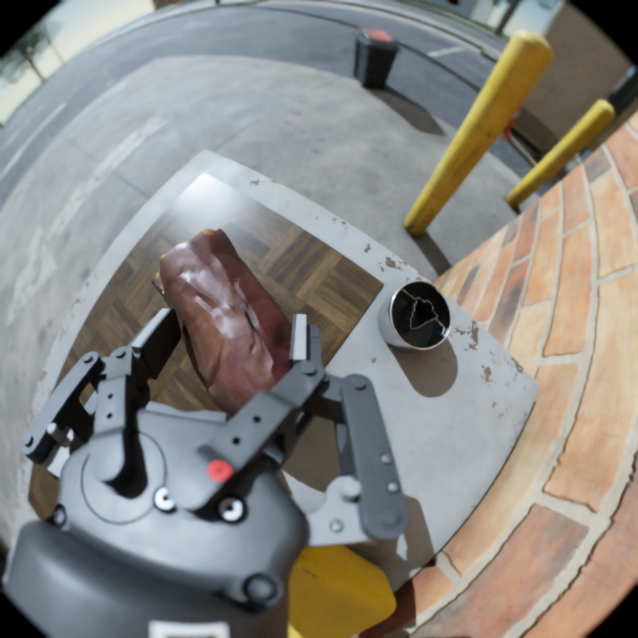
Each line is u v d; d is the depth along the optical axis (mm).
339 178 1137
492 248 550
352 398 80
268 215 193
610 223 141
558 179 1332
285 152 1168
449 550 147
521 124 1241
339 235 192
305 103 1284
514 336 288
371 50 977
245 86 1345
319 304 180
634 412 64
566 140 548
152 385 164
